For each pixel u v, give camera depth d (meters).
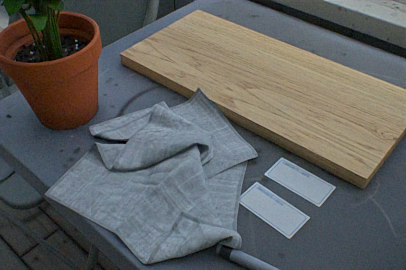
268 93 0.626
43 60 0.573
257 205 0.503
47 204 1.450
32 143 0.587
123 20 0.945
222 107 0.610
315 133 0.563
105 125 0.608
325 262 0.449
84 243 1.339
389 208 0.497
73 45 0.599
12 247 1.333
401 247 0.460
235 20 0.822
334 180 0.530
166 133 0.571
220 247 0.451
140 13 0.919
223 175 0.536
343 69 0.666
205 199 0.499
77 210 0.502
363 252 0.457
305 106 0.603
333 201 0.506
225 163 0.543
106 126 0.607
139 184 0.528
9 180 0.929
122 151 0.555
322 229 0.479
